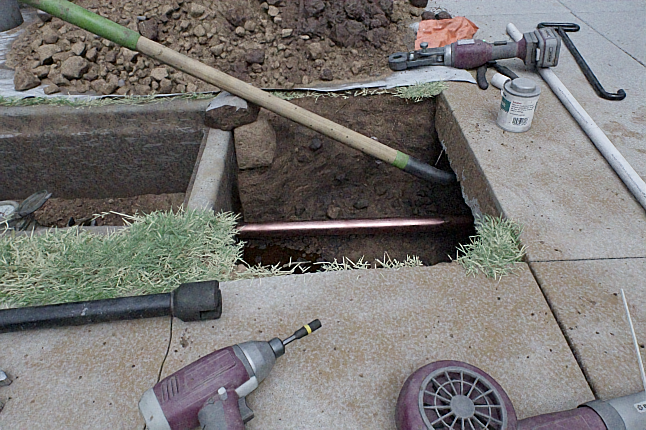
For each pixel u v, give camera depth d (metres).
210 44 1.340
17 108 1.209
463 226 1.224
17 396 0.602
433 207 1.370
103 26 0.991
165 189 1.347
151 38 1.328
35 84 1.318
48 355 0.648
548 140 1.051
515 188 0.919
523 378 0.611
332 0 1.549
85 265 0.772
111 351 0.651
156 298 0.665
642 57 1.394
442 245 1.272
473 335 0.662
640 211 0.861
